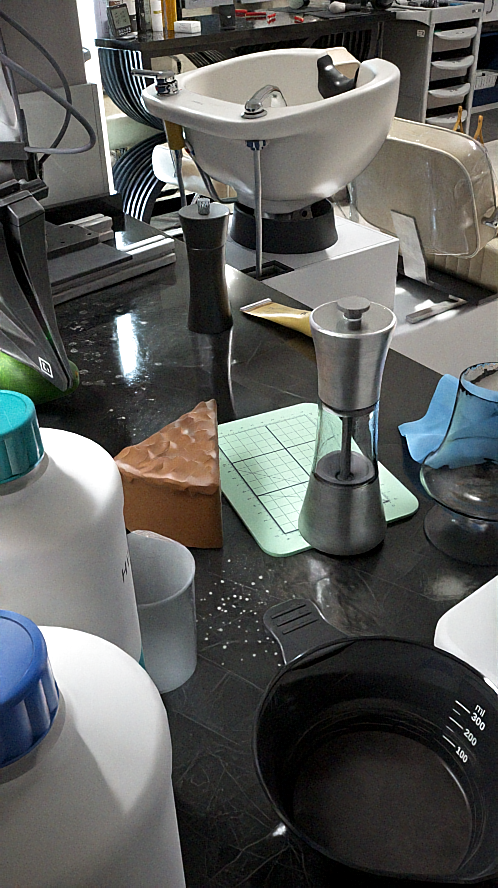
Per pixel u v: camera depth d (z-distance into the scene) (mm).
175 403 759
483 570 560
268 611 448
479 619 486
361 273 1944
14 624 195
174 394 773
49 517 275
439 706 427
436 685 425
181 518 569
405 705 437
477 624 482
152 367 819
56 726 197
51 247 984
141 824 188
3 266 505
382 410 739
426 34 3589
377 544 575
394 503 619
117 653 227
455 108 3965
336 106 1609
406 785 420
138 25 3065
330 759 434
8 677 182
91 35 3033
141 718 208
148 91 1845
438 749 432
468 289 2326
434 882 323
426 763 430
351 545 564
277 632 435
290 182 1717
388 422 722
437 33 3594
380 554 576
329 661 428
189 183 2942
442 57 3920
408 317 2259
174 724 461
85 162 1192
